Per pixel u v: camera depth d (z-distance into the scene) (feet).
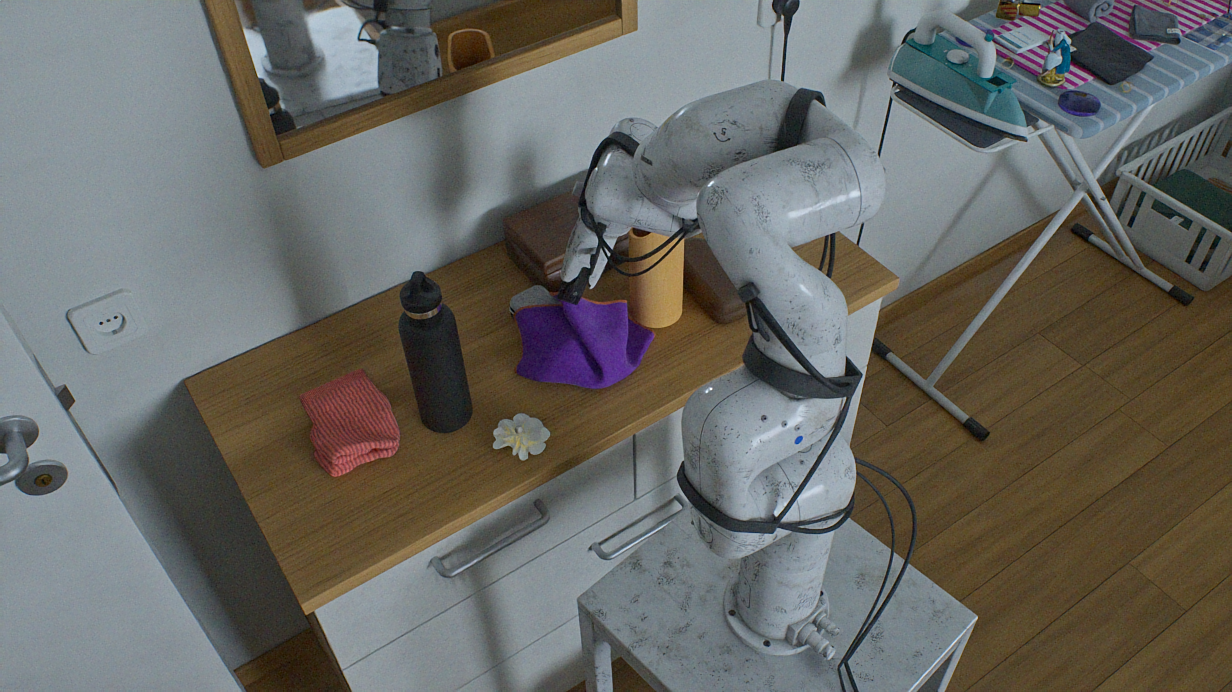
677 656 3.962
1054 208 9.467
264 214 4.675
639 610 4.100
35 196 4.028
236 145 4.393
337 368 4.981
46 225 4.122
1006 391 8.258
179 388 4.978
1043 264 9.290
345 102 4.528
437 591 4.702
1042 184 9.033
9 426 3.627
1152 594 6.987
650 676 3.951
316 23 4.232
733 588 4.124
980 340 8.651
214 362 5.007
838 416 3.191
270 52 4.192
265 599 6.293
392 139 4.833
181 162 4.295
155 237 4.430
